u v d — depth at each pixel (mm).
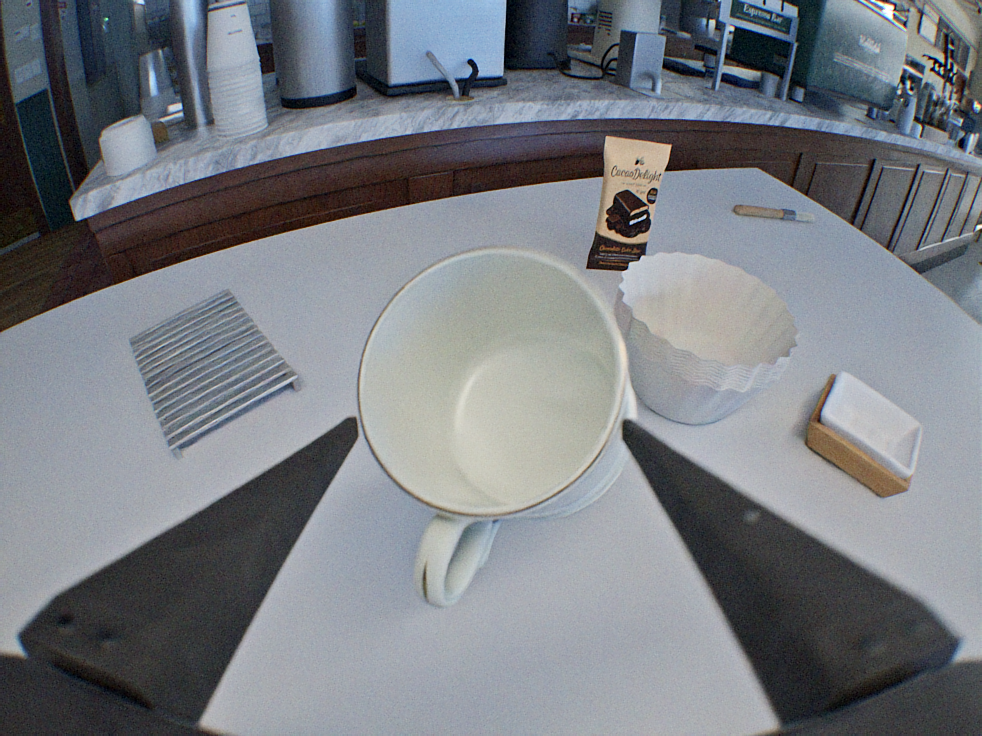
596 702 271
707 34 3366
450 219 724
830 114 1259
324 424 432
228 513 92
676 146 1020
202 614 63
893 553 336
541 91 877
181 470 382
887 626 53
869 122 1385
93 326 525
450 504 148
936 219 2115
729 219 793
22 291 1996
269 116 753
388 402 181
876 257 763
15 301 1926
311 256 640
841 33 1081
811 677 51
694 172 958
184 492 366
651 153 522
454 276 177
